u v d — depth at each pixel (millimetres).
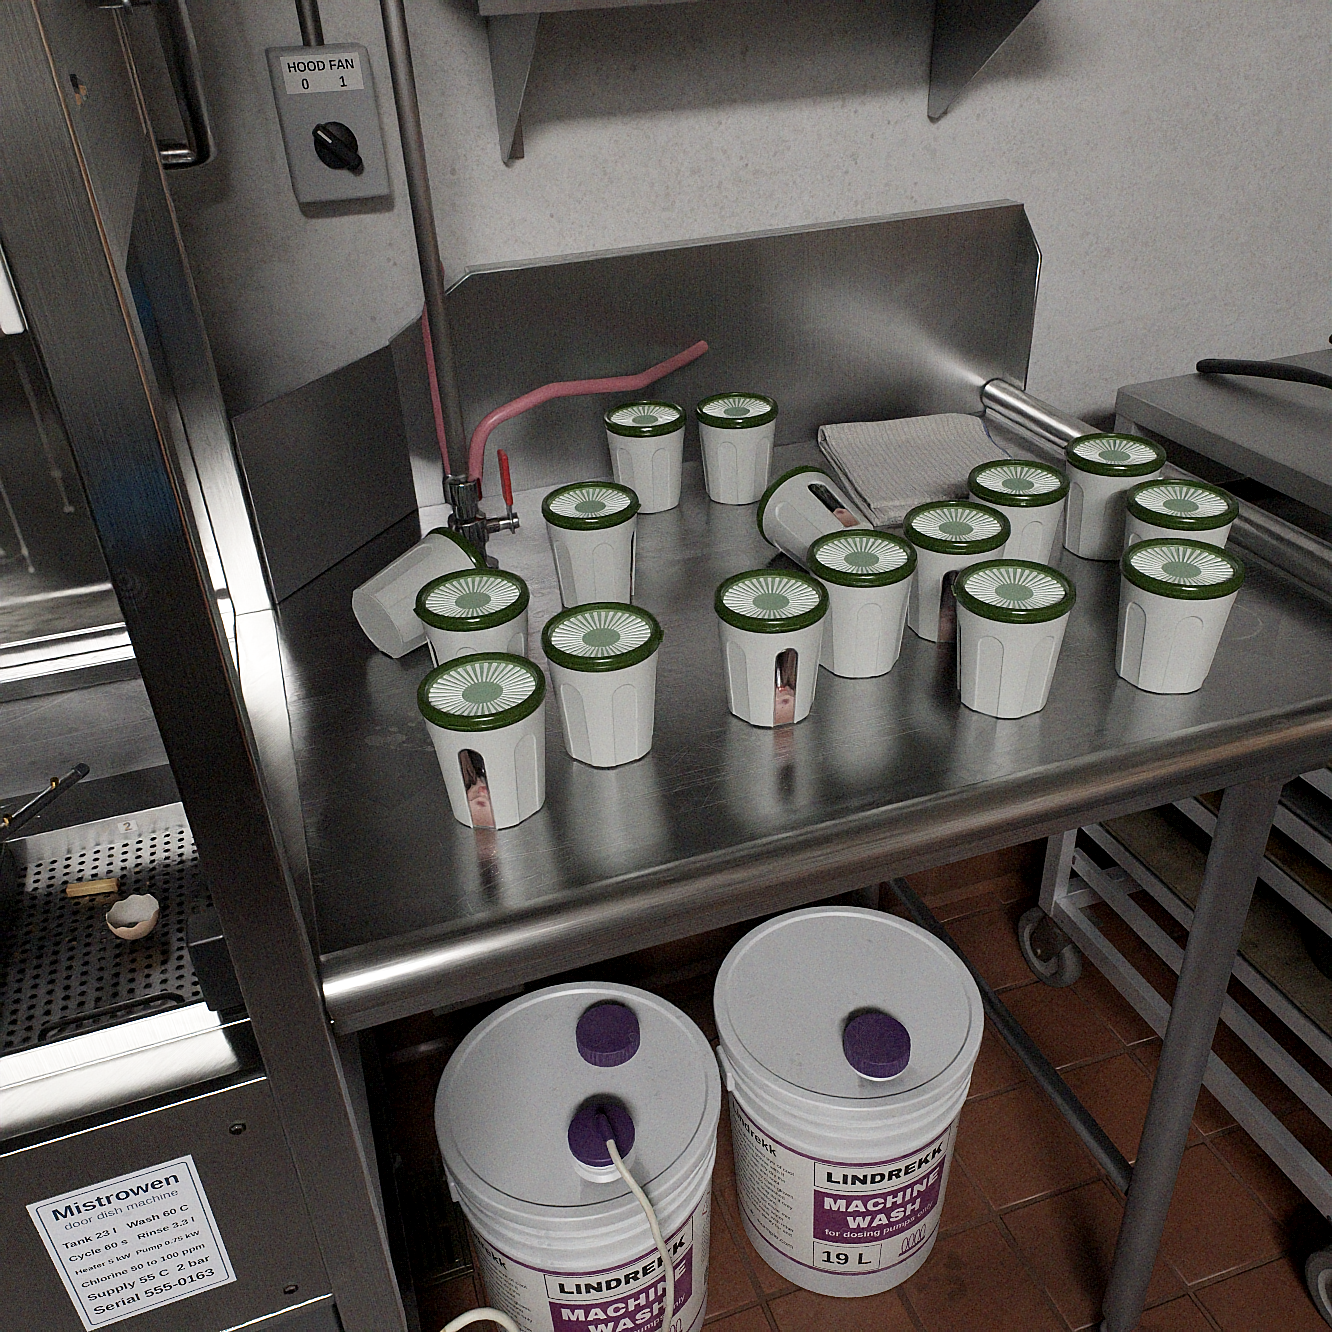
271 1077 686
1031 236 1435
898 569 968
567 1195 1194
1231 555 963
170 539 520
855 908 1515
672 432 1286
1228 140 1540
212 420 1075
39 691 1096
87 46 634
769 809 876
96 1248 706
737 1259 1524
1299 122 1562
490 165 1263
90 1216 693
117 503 506
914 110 1385
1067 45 1409
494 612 935
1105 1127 1666
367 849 858
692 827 863
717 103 1309
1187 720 951
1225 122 1526
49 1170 668
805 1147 1322
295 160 1150
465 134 1241
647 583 1190
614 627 921
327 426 1205
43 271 457
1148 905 2028
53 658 1112
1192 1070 1145
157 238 993
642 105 1284
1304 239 1653
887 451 1415
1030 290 1457
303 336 1284
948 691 1000
